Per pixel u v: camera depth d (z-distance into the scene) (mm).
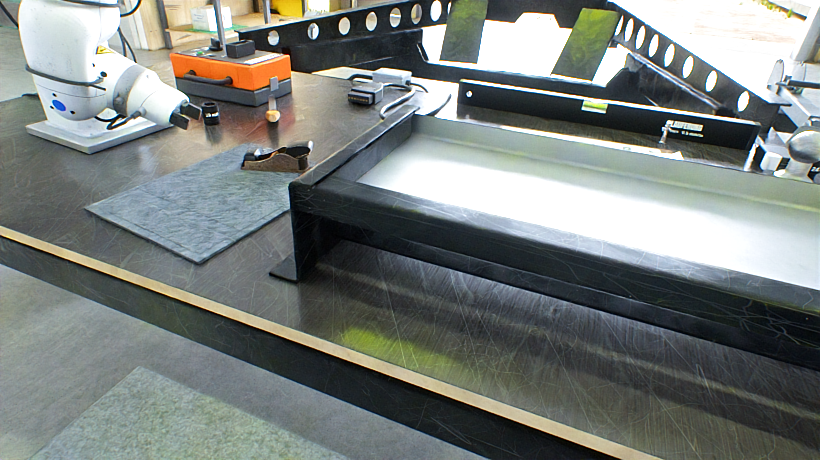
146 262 535
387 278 529
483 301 502
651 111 957
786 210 531
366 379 600
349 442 989
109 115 815
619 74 1825
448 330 463
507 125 992
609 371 427
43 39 566
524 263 394
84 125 807
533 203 519
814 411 399
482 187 547
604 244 383
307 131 911
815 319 325
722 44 5302
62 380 1092
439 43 4686
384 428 1020
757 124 899
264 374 1130
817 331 328
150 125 859
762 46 5297
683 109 1400
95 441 411
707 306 350
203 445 413
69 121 806
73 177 705
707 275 352
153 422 430
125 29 4638
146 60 3640
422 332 459
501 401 394
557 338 460
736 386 418
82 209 627
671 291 356
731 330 436
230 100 1037
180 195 664
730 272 357
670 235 473
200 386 1093
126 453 403
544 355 440
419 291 512
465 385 406
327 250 553
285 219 628
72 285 792
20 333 1209
